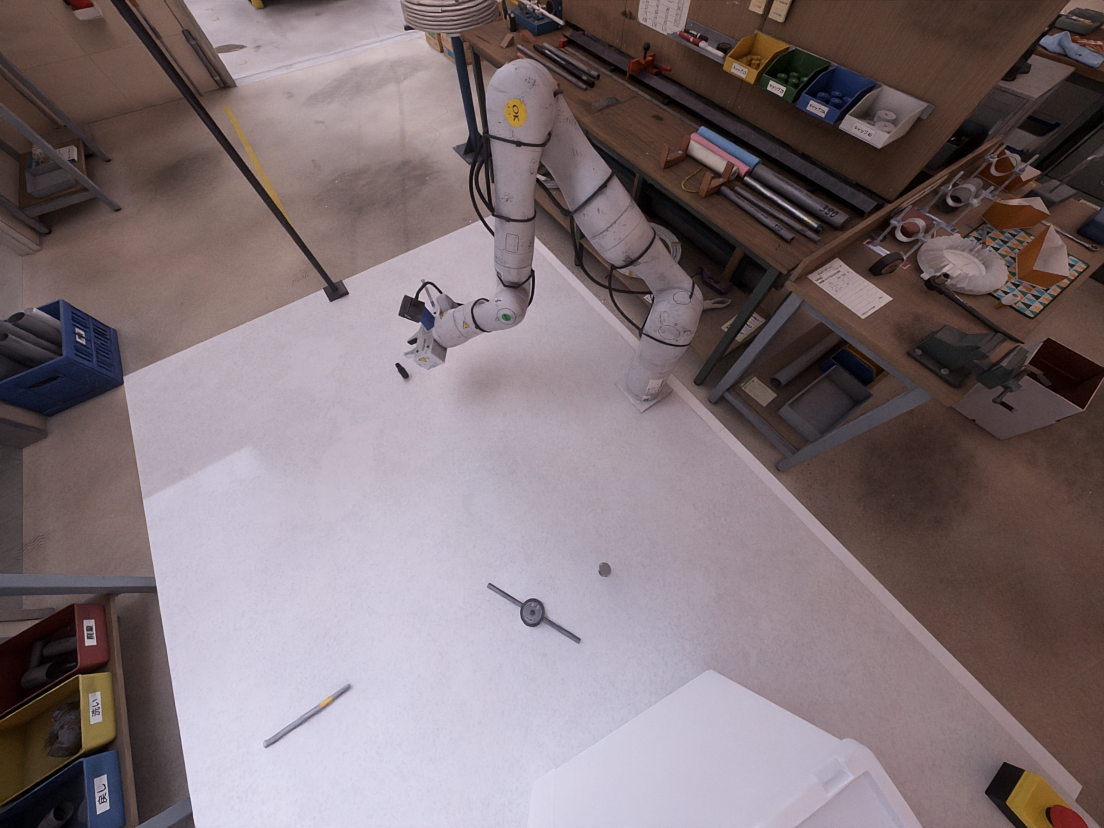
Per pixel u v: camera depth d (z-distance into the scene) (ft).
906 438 5.948
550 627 2.347
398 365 3.054
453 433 2.981
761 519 2.648
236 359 3.338
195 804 1.980
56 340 6.167
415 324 3.512
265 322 3.538
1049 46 6.258
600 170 1.788
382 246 8.175
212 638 2.334
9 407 5.826
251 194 9.093
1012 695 4.403
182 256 8.075
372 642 2.317
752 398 5.638
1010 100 5.850
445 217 8.623
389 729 2.119
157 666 4.605
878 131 3.703
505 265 2.072
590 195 1.806
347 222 8.567
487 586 2.428
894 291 3.761
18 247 7.992
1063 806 1.782
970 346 3.055
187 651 2.303
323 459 2.886
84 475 5.768
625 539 2.591
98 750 3.783
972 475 5.656
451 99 11.224
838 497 5.516
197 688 2.215
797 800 1.086
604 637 2.320
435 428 3.003
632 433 2.968
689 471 2.817
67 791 3.631
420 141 10.147
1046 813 1.811
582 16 6.502
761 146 4.847
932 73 3.536
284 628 2.356
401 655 2.284
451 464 2.859
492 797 1.983
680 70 5.545
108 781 3.582
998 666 4.537
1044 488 5.554
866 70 3.898
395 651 2.294
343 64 12.391
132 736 4.291
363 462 2.872
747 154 4.605
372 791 1.998
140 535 5.340
